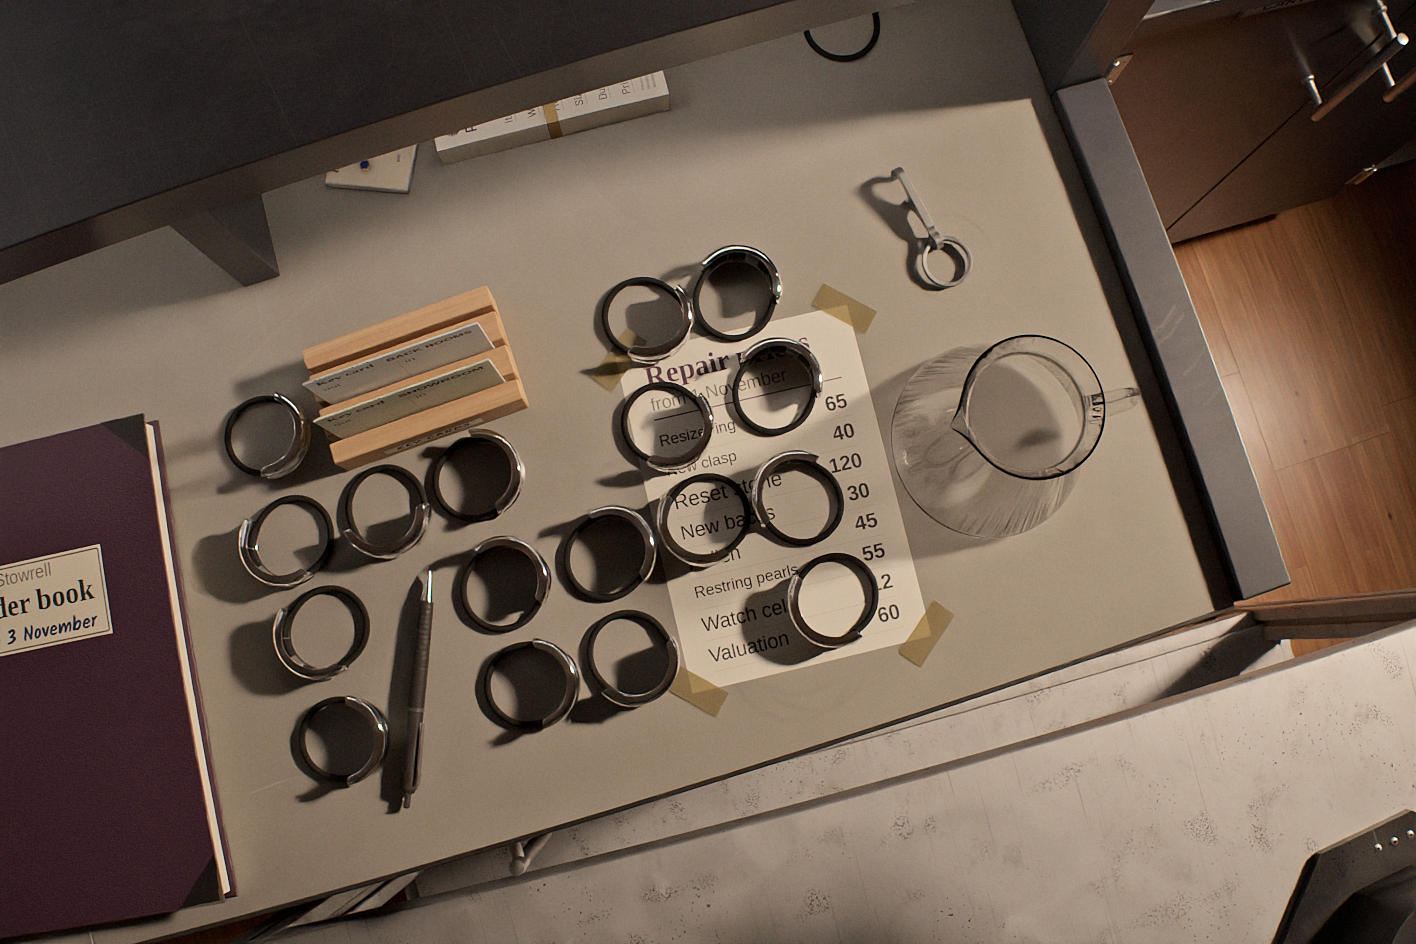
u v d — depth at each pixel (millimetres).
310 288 768
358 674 734
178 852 695
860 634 717
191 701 723
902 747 1423
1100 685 1432
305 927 908
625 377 759
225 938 1533
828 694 732
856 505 747
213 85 555
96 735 704
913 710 730
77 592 716
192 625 738
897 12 794
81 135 552
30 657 711
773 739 728
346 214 774
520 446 753
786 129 782
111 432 730
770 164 779
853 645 736
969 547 744
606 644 736
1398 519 1609
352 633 737
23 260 562
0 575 717
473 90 554
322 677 715
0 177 549
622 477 750
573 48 556
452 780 725
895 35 792
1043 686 1443
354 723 729
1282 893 880
